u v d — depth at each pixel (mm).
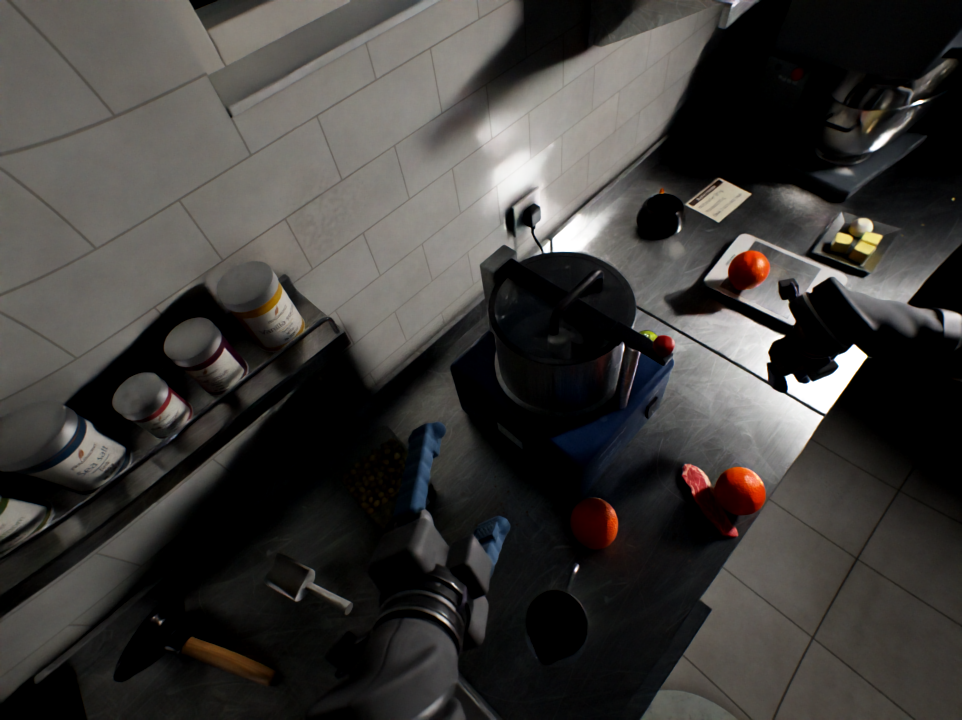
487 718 778
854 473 1791
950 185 1276
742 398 1026
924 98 1258
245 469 929
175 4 580
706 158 1442
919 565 1631
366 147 747
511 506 957
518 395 851
